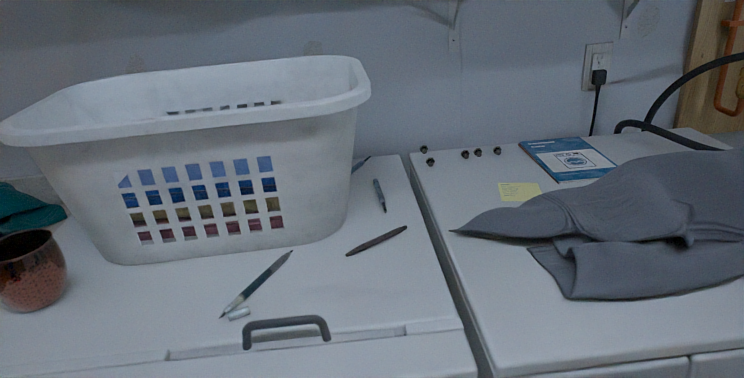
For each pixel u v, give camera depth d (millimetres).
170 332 627
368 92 711
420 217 854
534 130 1243
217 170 855
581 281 629
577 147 1070
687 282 606
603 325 584
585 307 615
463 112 1206
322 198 758
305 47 1111
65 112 822
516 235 732
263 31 1089
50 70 1085
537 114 1225
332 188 761
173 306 675
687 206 750
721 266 615
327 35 1105
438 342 579
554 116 1231
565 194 766
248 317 644
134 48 1081
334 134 706
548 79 1189
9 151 1154
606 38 1158
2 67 1074
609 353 547
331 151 719
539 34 1142
